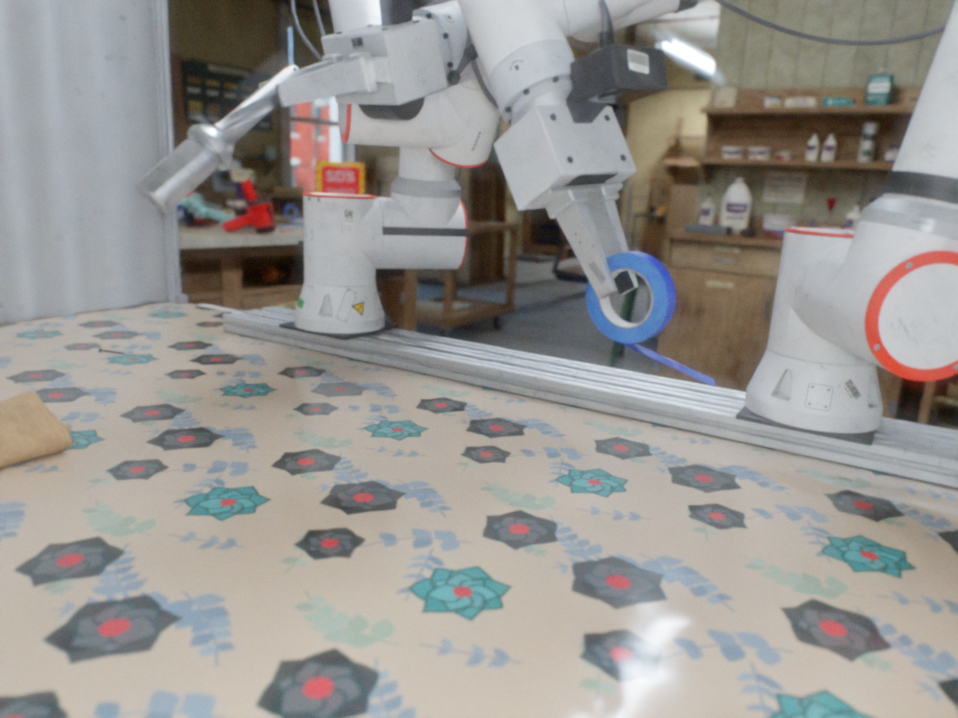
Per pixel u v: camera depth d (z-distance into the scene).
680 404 0.904
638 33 10.530
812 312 0.766
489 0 0.650
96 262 1.413
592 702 0.424
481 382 1.045
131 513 0.622
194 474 0.705
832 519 0.678
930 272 0.640
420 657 0.456
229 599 0.506
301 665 0.443
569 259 10.893
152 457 0.741
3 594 0.499
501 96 0.659
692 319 3.904
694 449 0.840
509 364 1.068
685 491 0.723
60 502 0.635
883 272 0.650
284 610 0.497
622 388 0.961
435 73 0.711
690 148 11.243
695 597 0.538
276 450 0.775
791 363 0.829
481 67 0.778
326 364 1.123
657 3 0.751
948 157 0.638
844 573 0.583
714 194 4.228
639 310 6.830
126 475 0.696
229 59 6.278
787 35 3.880
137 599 0.501
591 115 0.638
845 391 0.806
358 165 4.011
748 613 0.521
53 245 1.331
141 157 1.460
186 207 3.177
